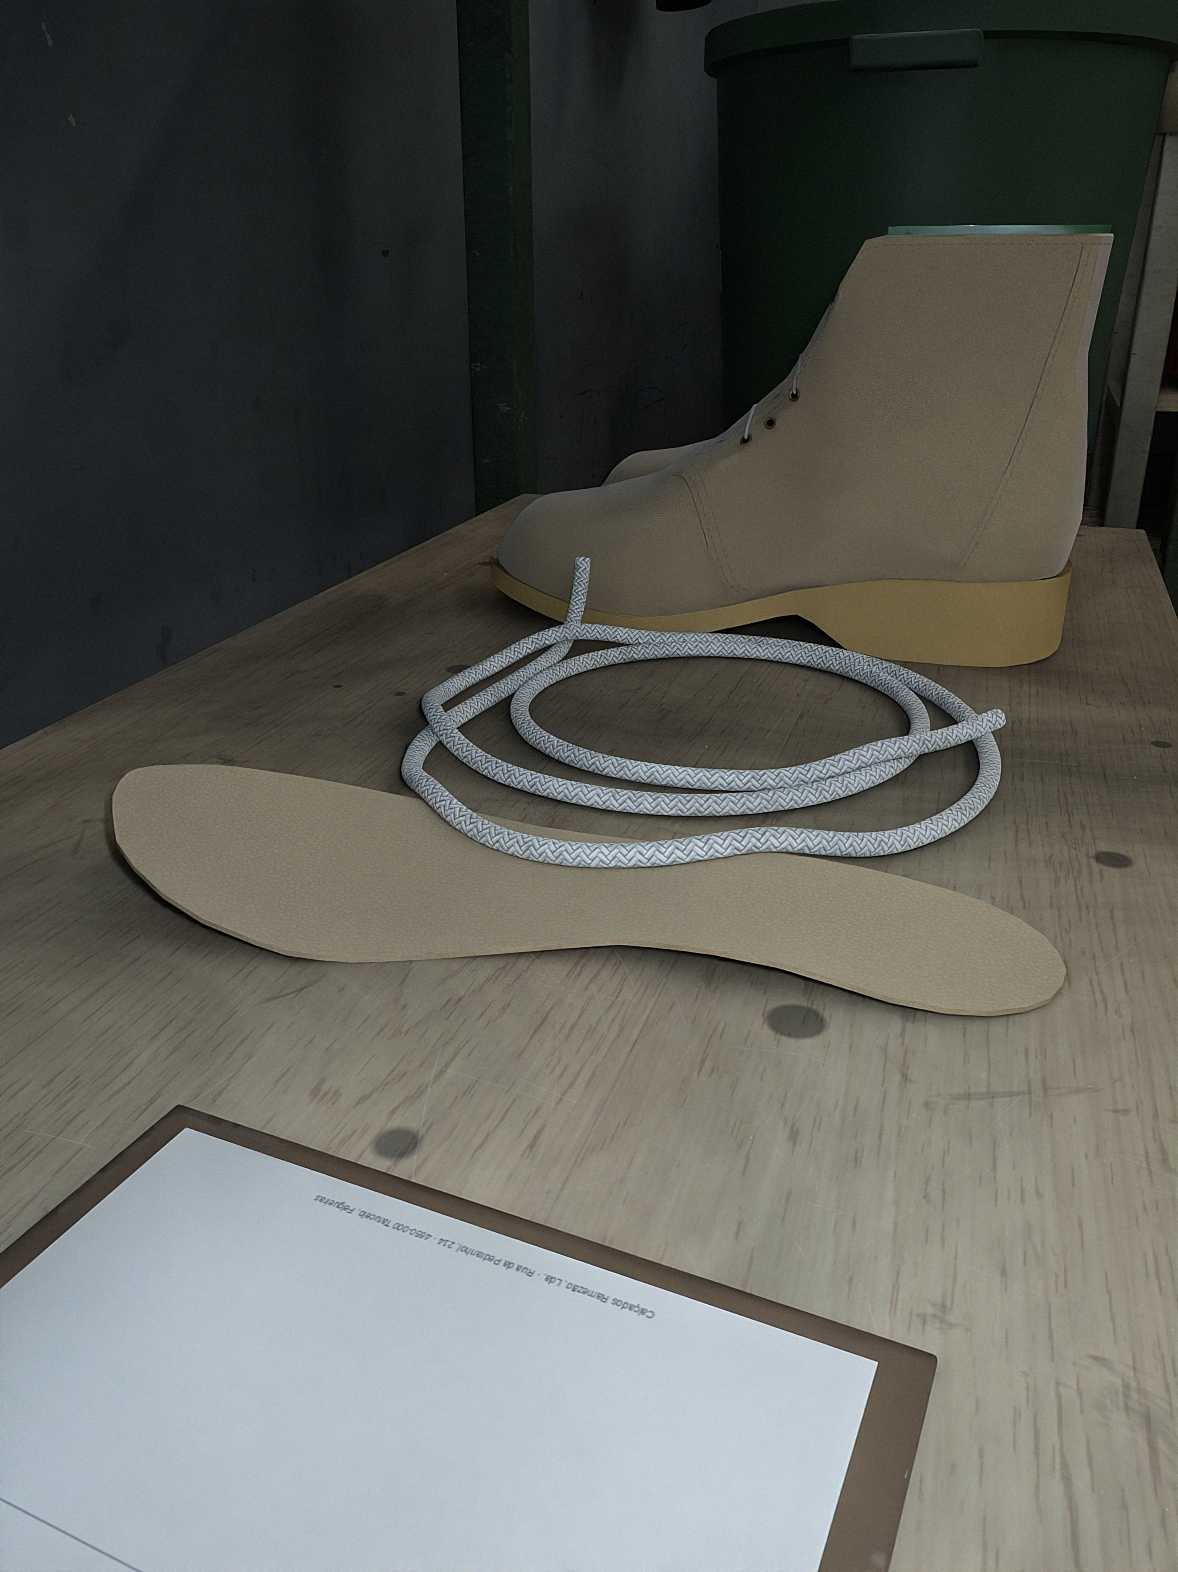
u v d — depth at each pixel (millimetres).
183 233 704
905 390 548
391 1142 269
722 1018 311
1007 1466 197
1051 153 997
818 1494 188
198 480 745
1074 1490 193
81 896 371
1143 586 698
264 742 485
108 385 662
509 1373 208
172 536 728
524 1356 212
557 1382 207
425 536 1049
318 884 367
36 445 618
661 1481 190
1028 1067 292
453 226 1027
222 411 759
